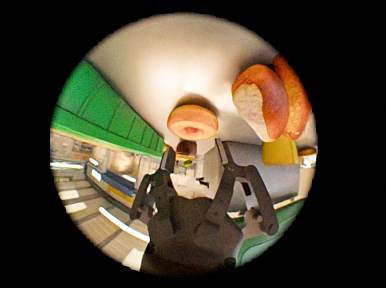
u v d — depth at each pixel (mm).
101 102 57
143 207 62
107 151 3239
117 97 79
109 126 77
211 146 347
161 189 60
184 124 109
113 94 71
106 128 75
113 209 2101
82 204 1234
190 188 2466
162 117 160
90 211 1209
